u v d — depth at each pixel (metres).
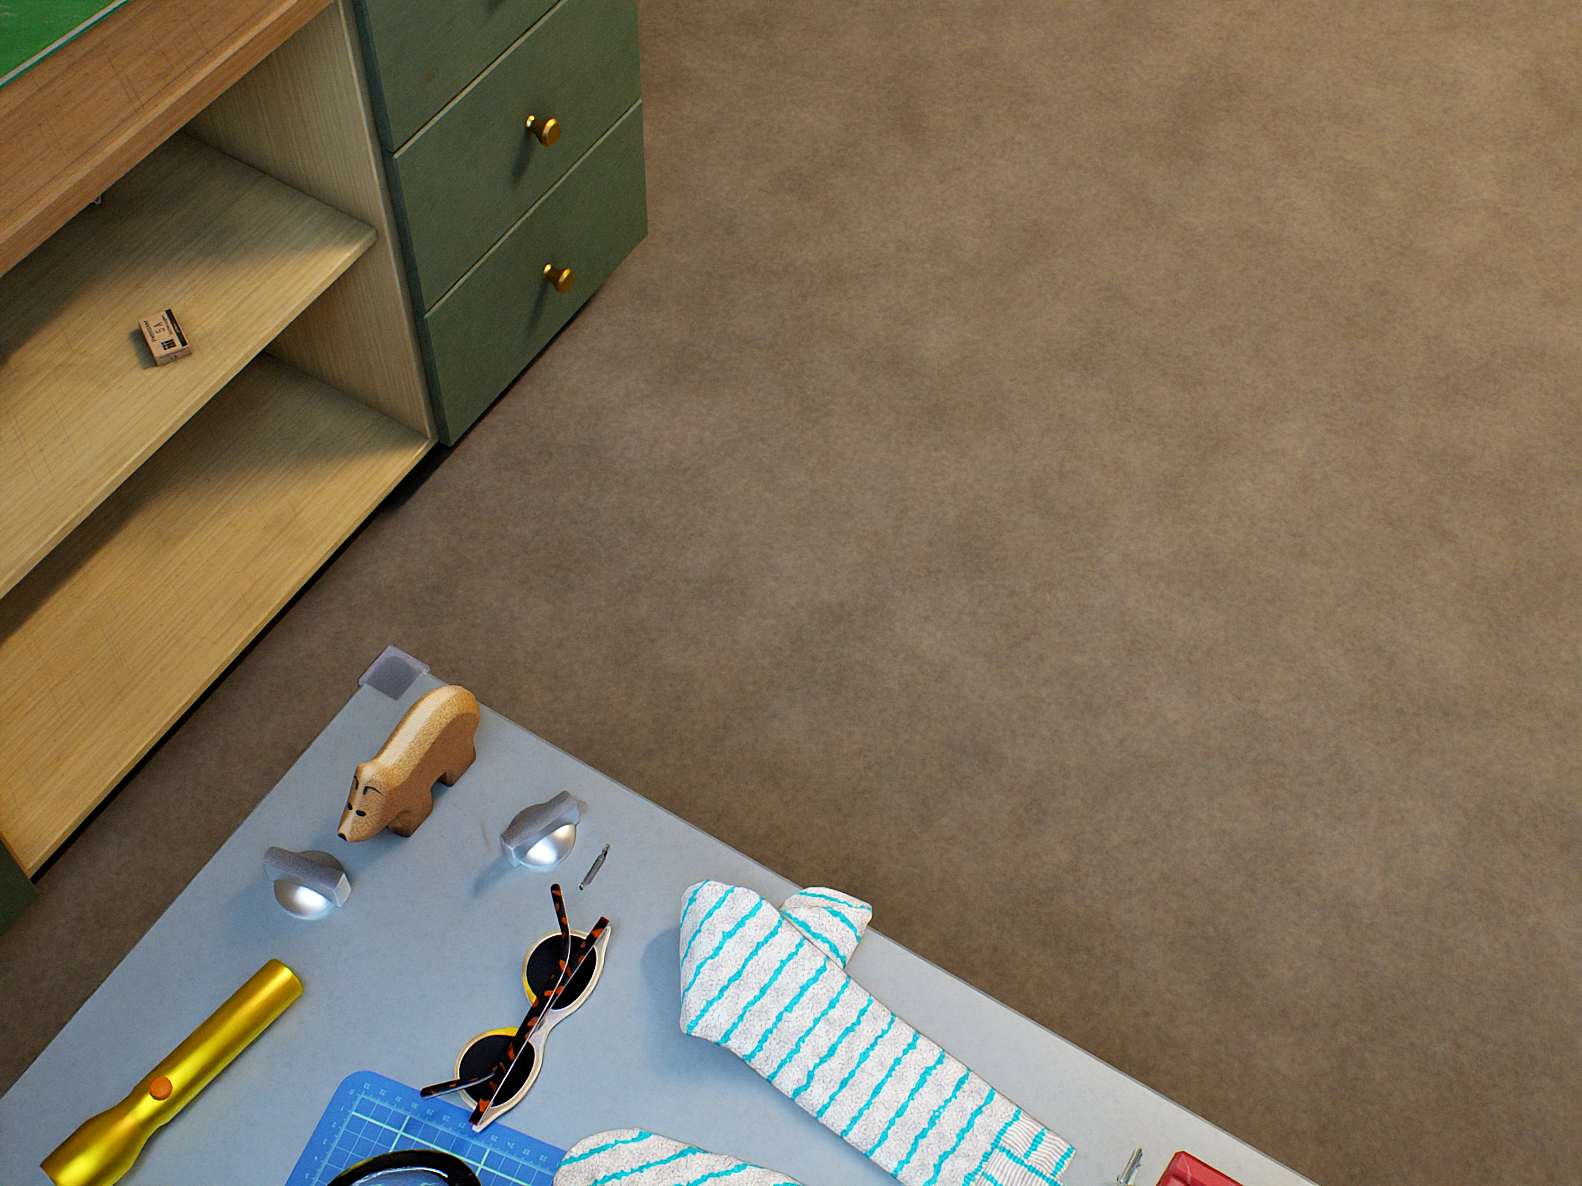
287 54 1.867
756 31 2.947
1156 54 2.948
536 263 2.286
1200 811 2.159
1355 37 2.990
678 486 2.410
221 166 2.056
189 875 2.068
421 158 1.960
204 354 1.895
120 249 1.977
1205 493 2.434
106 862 2.074
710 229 2.686
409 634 2.263
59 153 1.505
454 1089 1.030
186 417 1.860
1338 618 2.325
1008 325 2.596
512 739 1.180
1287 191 2.774
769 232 2.687
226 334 1.912
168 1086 1.010
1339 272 2.679
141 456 1.824
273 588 2.154
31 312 1.920
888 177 2.762
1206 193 2.766
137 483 2.236
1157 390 2.535
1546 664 2.295
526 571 2.324
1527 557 2.391
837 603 2.312
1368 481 2.455
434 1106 1.038
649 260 2.646
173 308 1.930
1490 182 2.801
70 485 1.792
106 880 2.061
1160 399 2.526
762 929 1.070
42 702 2.055
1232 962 2.050
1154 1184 1.029
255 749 2.164
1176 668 2.273
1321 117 2.874
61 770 2.007
